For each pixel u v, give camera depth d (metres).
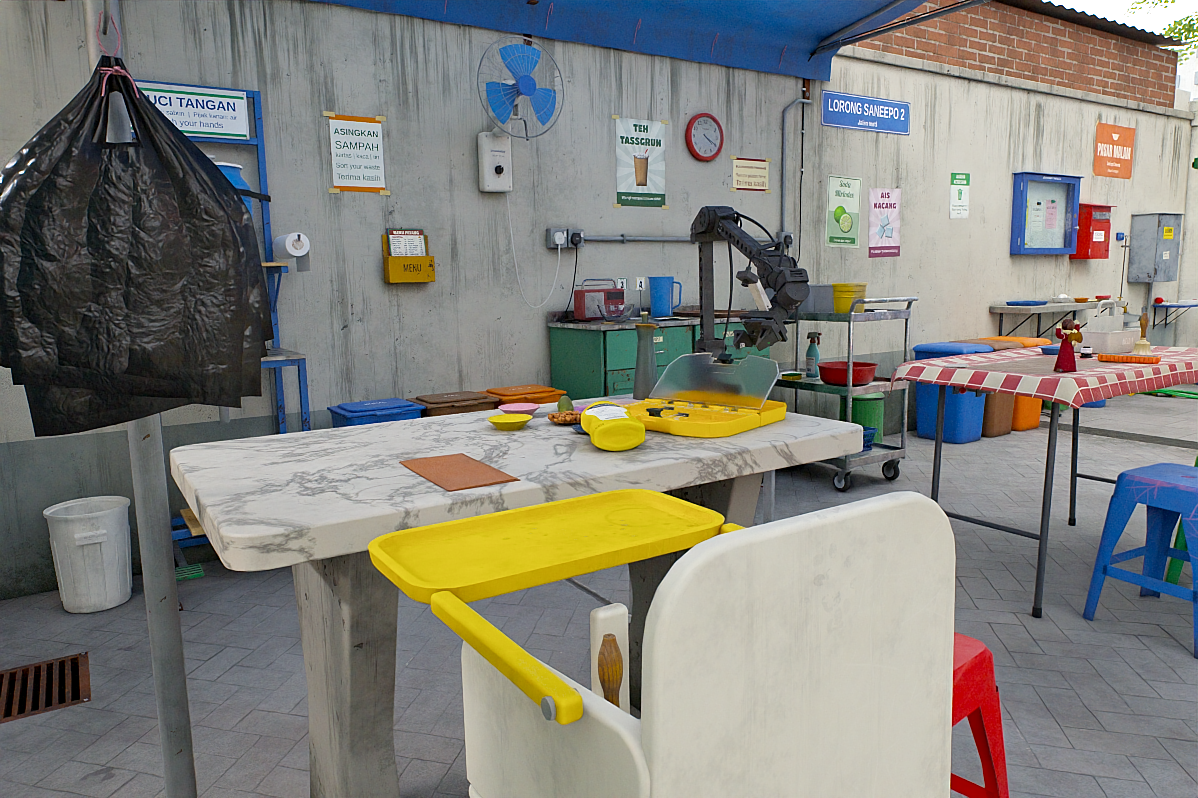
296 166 3.211
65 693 2.186
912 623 0.701
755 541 0.589
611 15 3.839
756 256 1.943
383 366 3.489
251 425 3.228
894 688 0.698
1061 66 6.236
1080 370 2.597
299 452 1.508
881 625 0.678
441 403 3.314
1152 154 6.834
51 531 2.684
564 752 0.658
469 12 3.488
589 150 3.916
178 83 2.918
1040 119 5.904
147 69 2.907
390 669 1.332
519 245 3.772
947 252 5.492
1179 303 6.986
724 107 4.330
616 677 0.816
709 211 2.189
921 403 5.214
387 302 3.467
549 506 1.117
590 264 3.990
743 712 0.601
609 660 0.813
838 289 3.965
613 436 1.448
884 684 0.689
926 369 2.663
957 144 5.422
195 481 1.303
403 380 3.543
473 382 3.723
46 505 2.888
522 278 3.799
